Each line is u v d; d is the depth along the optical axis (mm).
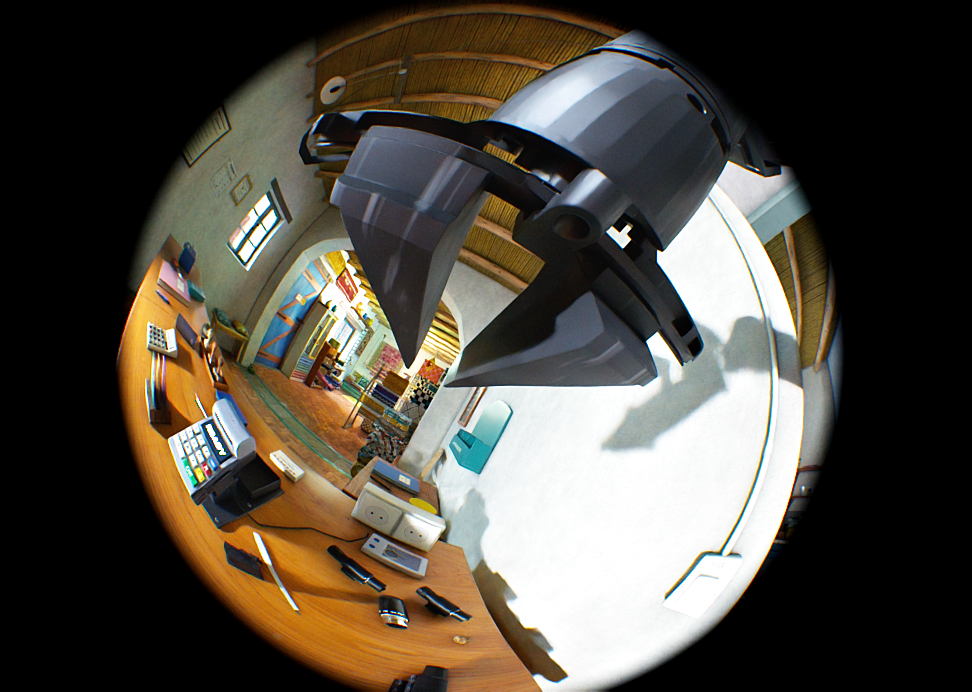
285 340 3538
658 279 59
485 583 344
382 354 8549
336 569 151
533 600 199
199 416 104
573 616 96
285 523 167
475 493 823
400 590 183
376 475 1039
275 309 2505
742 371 133
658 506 183
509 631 120
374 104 704
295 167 1284
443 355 8115
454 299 2811
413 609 136
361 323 7088
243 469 173
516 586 270
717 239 207
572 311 57
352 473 2100
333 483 1703
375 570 214
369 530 347
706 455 152
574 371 57
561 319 59
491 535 517
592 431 455
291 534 153
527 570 298
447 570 321
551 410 695
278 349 3384
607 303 56
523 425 825
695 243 300
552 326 61
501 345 79
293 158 1082
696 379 240
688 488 151
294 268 2521
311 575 89
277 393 2573
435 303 82
